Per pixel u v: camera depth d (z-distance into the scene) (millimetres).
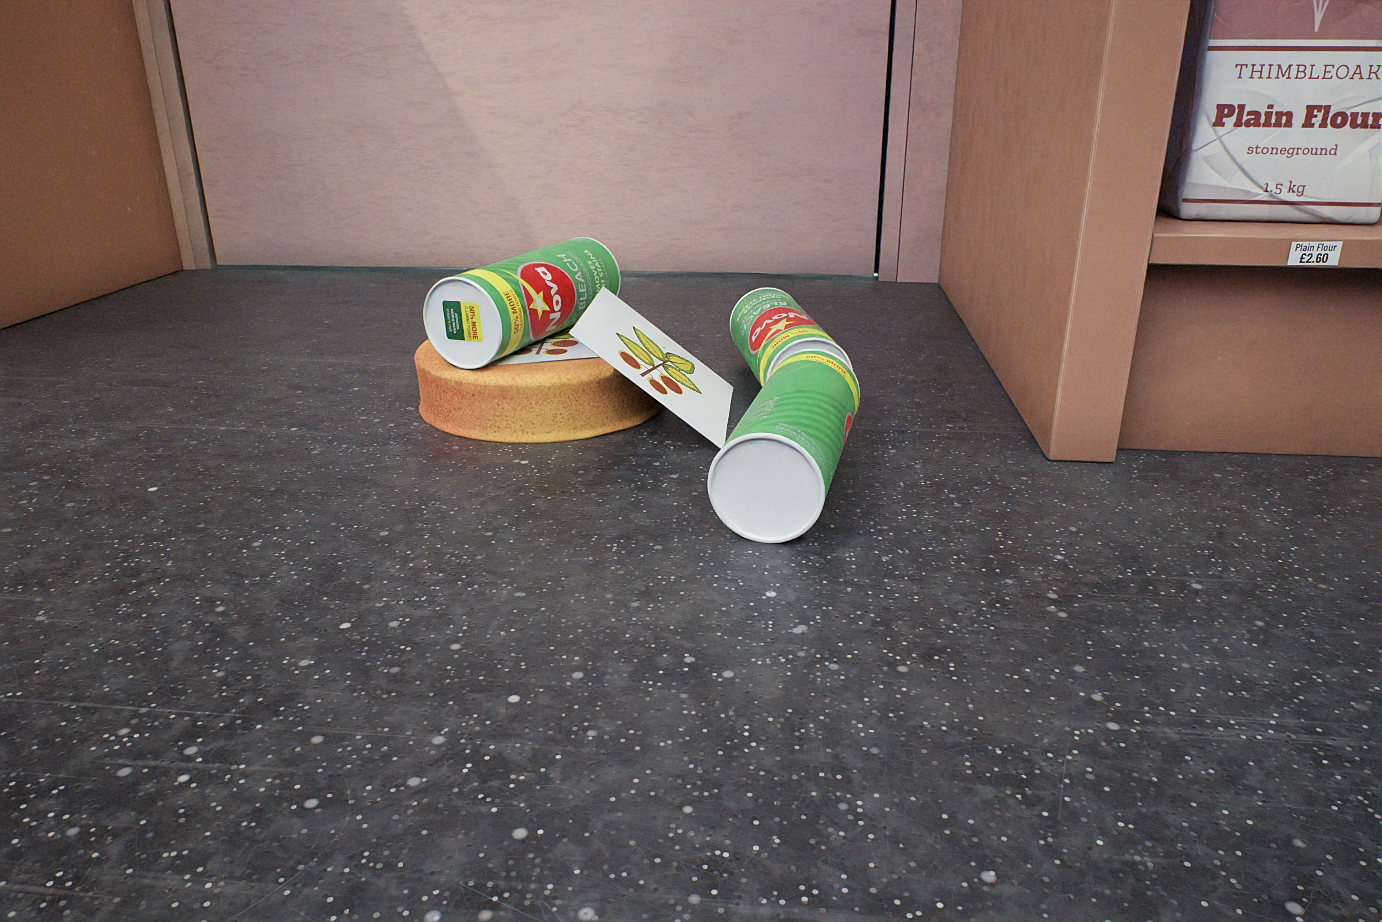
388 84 1201
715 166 1198
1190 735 394
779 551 546
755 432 536
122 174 1187
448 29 1170
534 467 661
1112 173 595
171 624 475
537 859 334
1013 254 796
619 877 326
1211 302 646
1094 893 319
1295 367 656
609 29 1152
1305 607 487
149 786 367
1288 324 646
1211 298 645
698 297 1145
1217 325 651
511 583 513
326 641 461
